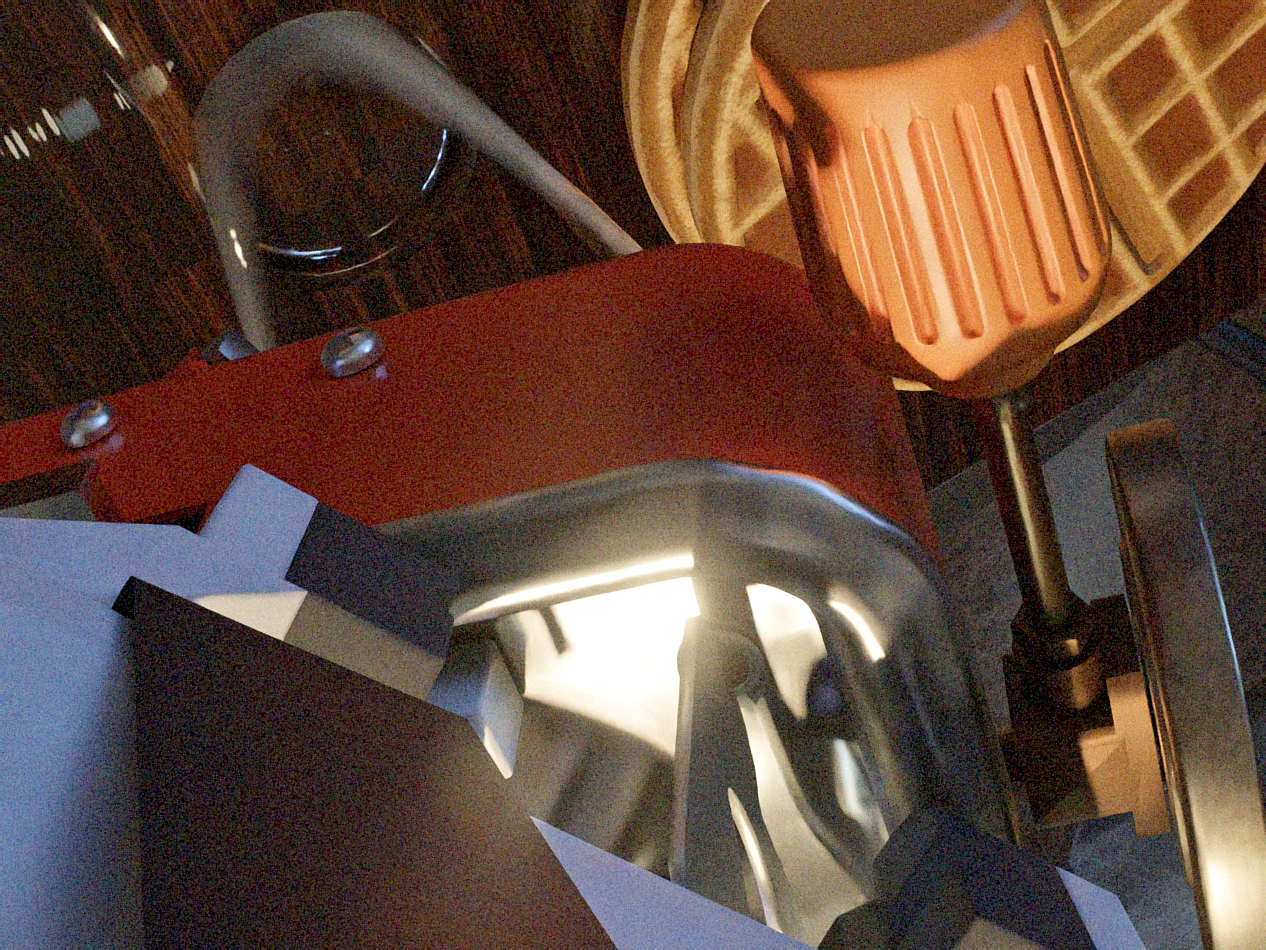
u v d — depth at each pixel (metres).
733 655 0.124
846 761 0.126
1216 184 0.462
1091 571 2.118
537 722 0.126
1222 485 2.131
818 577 0.110
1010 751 0.149
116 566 0.083
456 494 0.121
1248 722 0.123
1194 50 0.422
